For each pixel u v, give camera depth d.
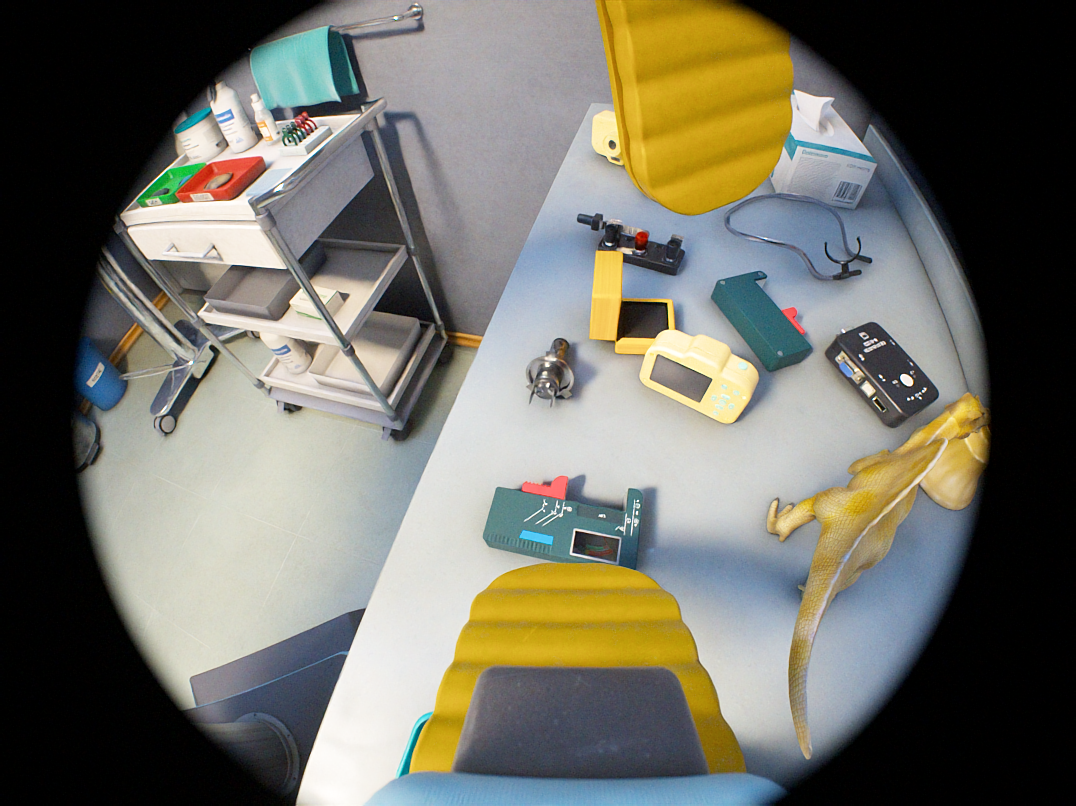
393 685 0.246
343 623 0.920
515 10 0.622
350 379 1.272
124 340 1.652
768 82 0.163
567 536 0.270
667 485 0.308
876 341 0.337
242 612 1.060
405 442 1.325
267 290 1.065
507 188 0.949
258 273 1.111
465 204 1.018
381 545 1.150
